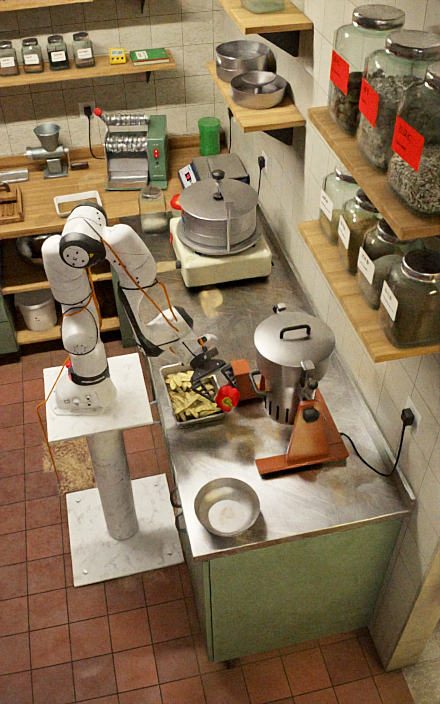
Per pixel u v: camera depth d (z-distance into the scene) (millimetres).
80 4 3014
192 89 3406
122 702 2355
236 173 3184
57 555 2781
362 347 2120
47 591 2666
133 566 2725
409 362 1802
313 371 1802
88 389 2181
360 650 2480
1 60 2959
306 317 1959
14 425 3296
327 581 2126
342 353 2313
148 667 2446
